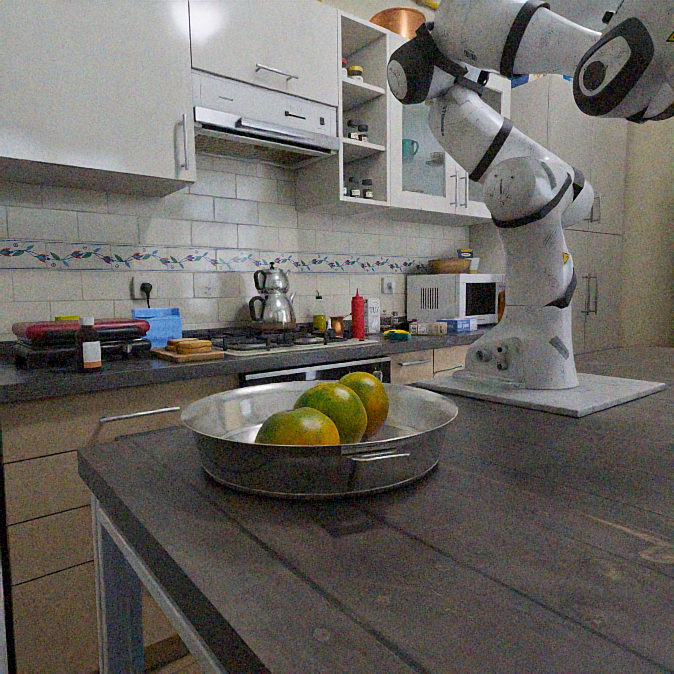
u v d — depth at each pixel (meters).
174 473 0.515
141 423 1.351
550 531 0.382
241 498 0.450
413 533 0.381
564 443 0.594
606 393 0.810
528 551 0.354
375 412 0.567
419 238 2.787
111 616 0.592
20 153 1.359
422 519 0.404
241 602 0.301
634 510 0.417
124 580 0.608
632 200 3.148
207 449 0.473
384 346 1.825
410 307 2.696
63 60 1.406
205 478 0.500
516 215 0.810
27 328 1.339
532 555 0.348
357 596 0.305
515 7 0.749
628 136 3.144
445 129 0.961
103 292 1.812
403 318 2.728
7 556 1.235
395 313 2.581
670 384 0.938
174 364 1.394
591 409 0.727
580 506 0.425
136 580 0.607
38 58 1.371
